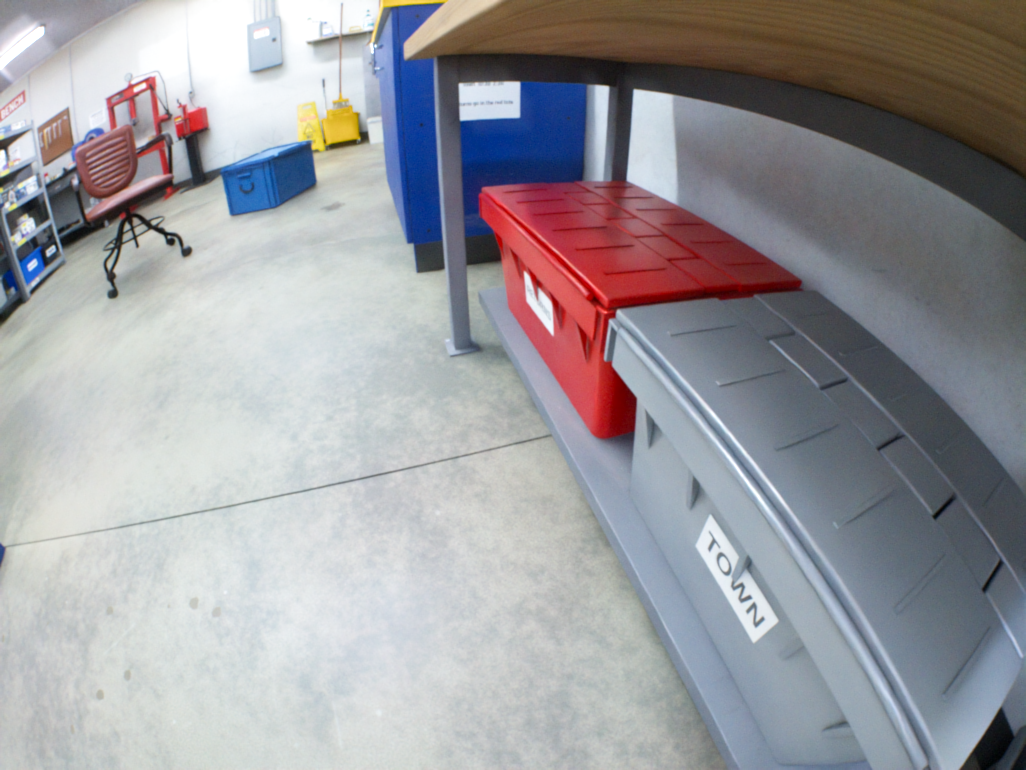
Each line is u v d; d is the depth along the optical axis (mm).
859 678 182
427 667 524
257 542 651
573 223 624
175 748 359
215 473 755
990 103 74
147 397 930
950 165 237
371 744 434
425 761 424
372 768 408
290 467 777
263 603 570
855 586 206
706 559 403
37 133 2098
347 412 892
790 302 469
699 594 434
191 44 2660
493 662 533
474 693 499
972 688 129
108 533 613
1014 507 224
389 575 627
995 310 317
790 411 323
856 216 508
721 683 387
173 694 424
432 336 1097
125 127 1366
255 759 385
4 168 1210
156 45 2420
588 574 635
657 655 534
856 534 233
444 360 1023
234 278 1453
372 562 642
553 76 690
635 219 657
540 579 630
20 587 451
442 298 1244
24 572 481
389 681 504
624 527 547
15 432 799
